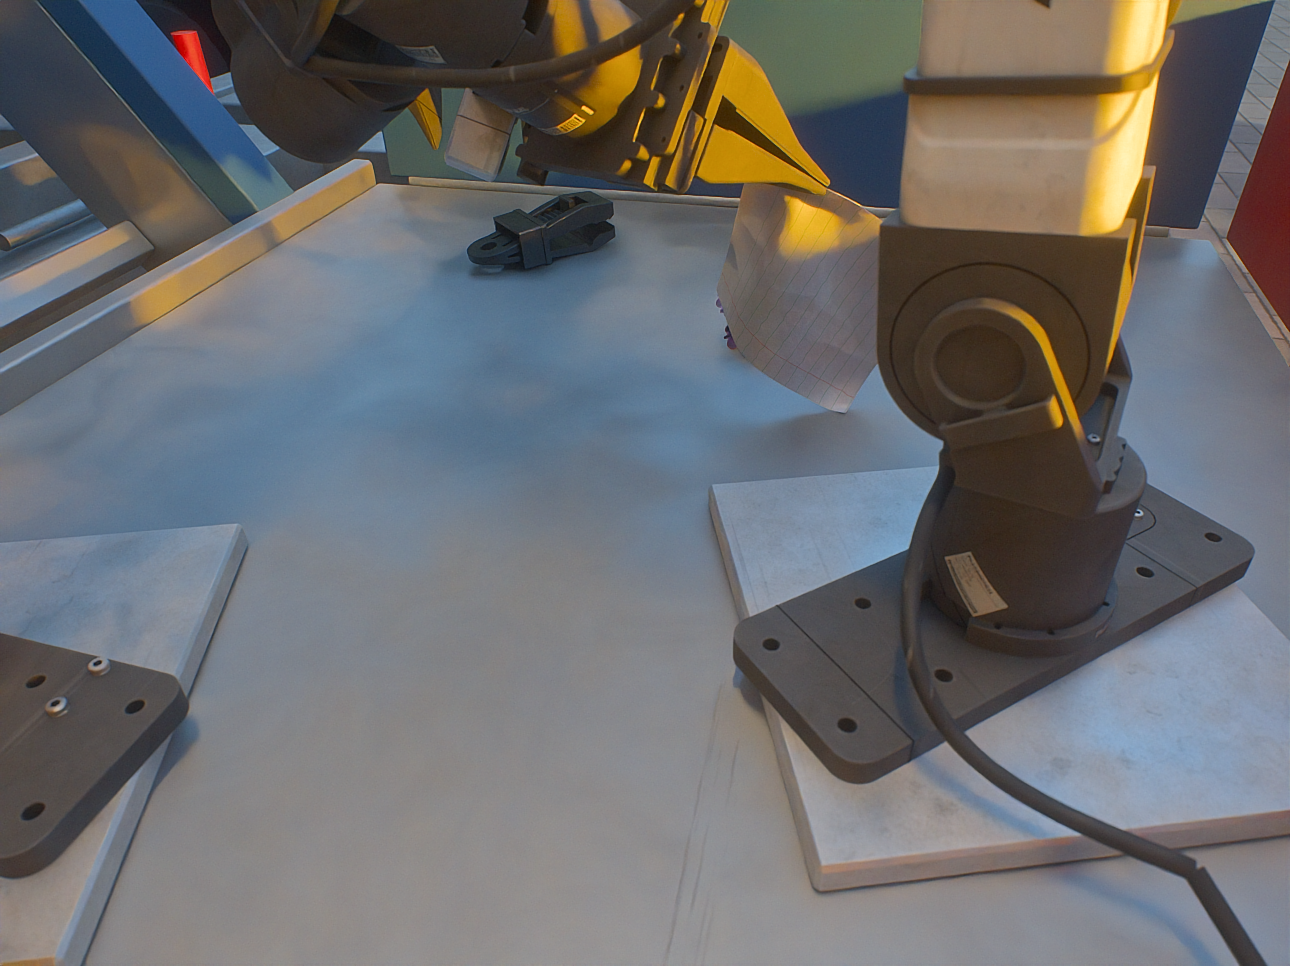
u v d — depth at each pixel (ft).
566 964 0.803
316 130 1.151
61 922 0.799
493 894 0.858
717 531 1.273
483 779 0.963
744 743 0.995
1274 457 1.427
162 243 2.423
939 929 0.823
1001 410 0.818
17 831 0.837
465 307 1.940
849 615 1.049
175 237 2.401
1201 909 0.834
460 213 2.432
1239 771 0.905
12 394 1.629
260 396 1.642
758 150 1.225
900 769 0.914
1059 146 0.723
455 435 1.522
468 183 2.608
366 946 0.819
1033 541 0.918
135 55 2.139
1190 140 2.091
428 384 1.667
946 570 1.011
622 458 1.457
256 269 2.135
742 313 1.531
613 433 1.519
